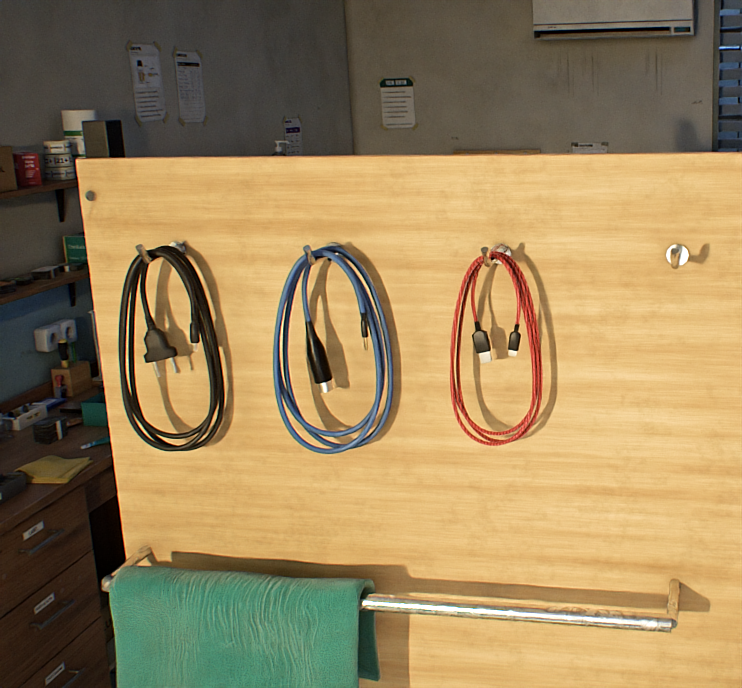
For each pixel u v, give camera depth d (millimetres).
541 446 1041
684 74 5645
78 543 2654
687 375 996
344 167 1009
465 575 1090
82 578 2674
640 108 5729
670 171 954
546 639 1091
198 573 1055
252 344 1071
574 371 1016
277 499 1109
